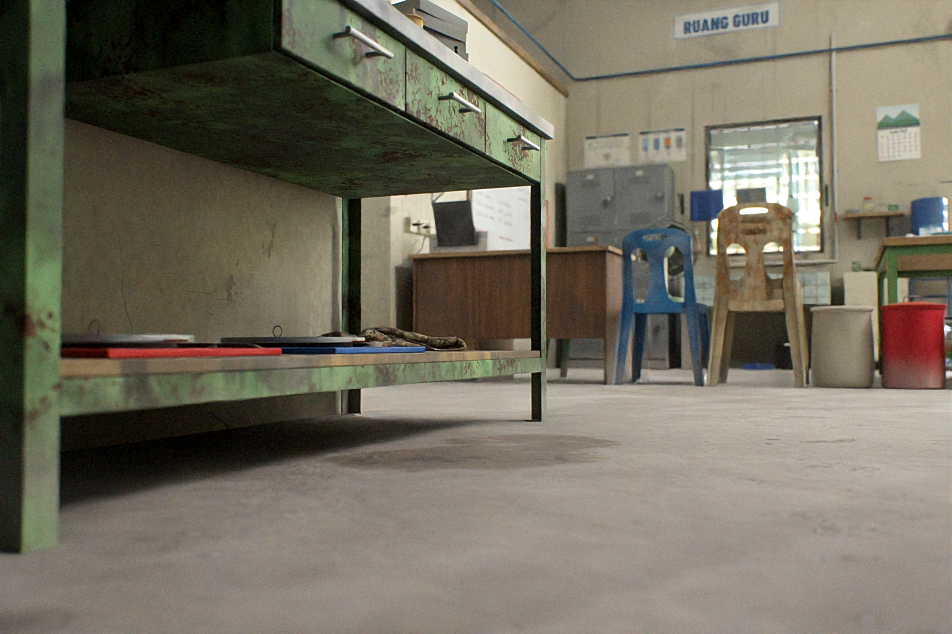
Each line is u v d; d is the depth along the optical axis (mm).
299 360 1413
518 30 8863
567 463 1633
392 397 3691
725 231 4557
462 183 2506
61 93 985
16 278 946
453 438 2072
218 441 2017
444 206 5275
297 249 2607
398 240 5367
